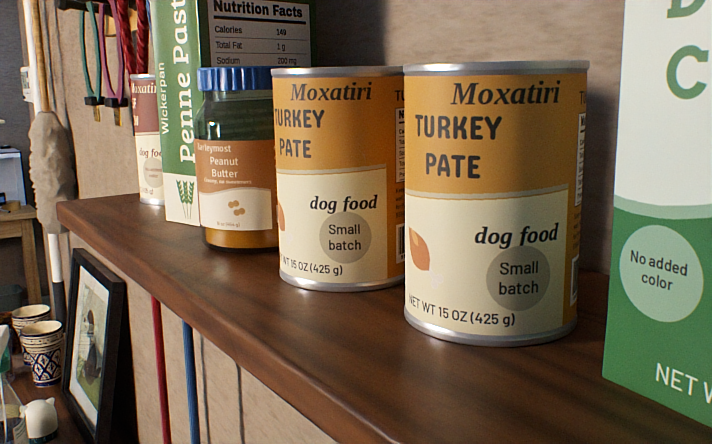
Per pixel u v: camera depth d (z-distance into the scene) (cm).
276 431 77.1
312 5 55.5
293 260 36.0
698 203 20.6
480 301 27.4
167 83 50.2
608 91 36.1
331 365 26.2
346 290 34.9
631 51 22.0
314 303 33.4
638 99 22.0
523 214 26.6
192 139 49.5
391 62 51.1
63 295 162.3
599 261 37.9
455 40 45.2
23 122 431.1
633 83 22.1
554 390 23.8
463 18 44.3
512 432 21.1
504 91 25.6
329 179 33.9
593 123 37.1
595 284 35.4
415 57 48.8
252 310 32.5
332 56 57.7
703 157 20.3
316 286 35.2
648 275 22.5
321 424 24.8
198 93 48.3
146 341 117.5
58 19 142.5
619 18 35.0
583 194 38.2
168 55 49.6
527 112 25.8
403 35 49.6
